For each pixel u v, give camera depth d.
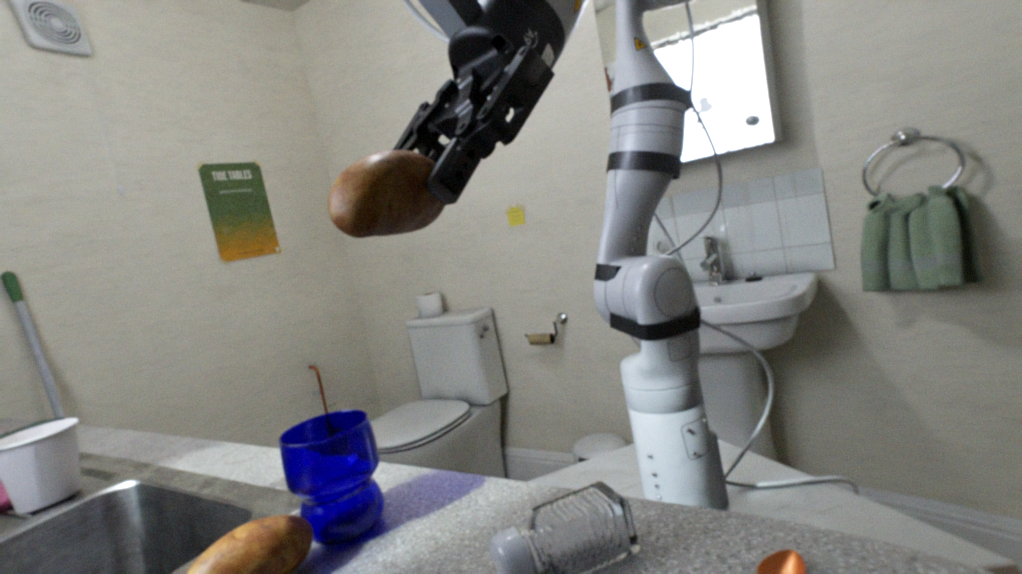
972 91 1.518
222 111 2.506
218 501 0.674
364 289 2.949
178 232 2.302
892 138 1.590
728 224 1.860
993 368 1.596
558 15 0.404
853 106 1.627
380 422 2.292
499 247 2.404
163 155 2.287
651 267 0.680
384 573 0.458
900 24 1.558
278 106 2.736
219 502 0.673
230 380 2.408
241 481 0.719
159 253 2.236
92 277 2.049
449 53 0.421
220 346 2.389
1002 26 1.489
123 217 2.148
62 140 2.028
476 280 2.510
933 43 1.536
